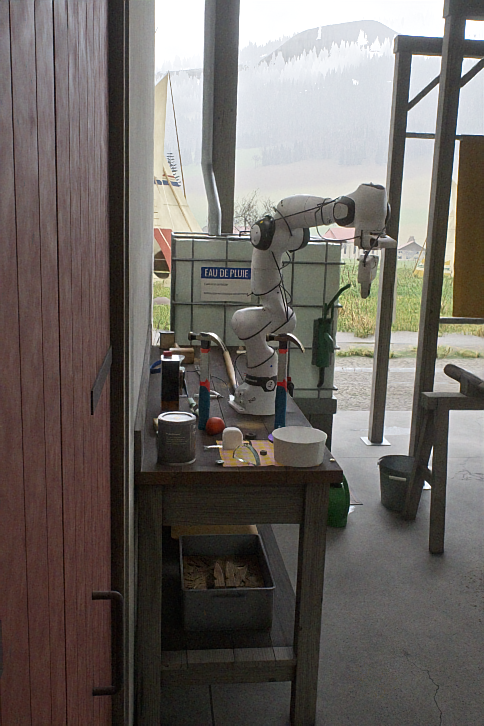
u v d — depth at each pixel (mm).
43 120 656
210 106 4932
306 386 4371
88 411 1088
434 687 2452
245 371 3303
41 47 642
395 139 4722
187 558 2649
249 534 2686
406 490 3904
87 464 1082
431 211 4029
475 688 2454
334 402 4391
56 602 770
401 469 4141
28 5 579
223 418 2520
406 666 2563
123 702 1712
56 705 778
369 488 4274
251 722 2252
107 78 1385
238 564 2603
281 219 2336
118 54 1417
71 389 880
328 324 4190
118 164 1459
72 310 882
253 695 2380
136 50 1841
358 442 5163
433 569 3293
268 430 2388
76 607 961
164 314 11881
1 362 494
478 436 5409
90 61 1065
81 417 994
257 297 4225
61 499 801
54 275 732
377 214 1975
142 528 2030
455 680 2493
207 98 4917
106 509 1473
